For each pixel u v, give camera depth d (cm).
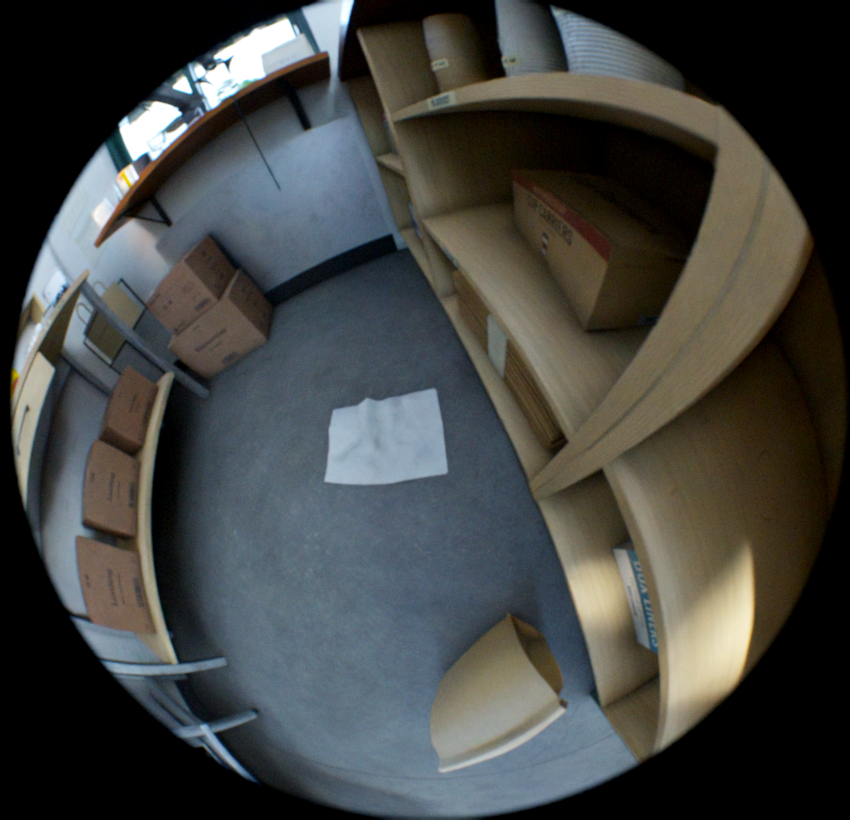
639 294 20.5
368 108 46.3
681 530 11.9
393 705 31.2
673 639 7.3
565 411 22.9
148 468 49.8
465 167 38.8
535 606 40.2
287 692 32.3
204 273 62.4
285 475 66.1
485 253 36.9
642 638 21.0
